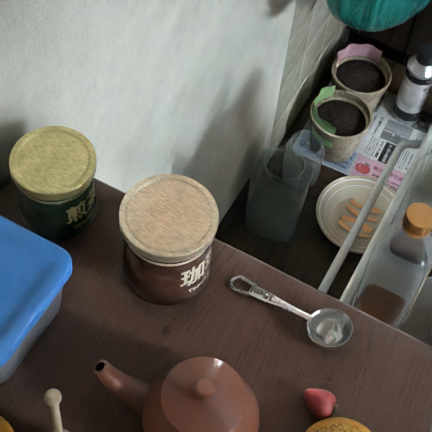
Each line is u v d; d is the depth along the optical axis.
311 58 1.942
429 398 0.782
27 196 0.803
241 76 1.499
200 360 0.714
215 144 1.536
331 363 0.794
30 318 0.721
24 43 0.805
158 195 0.779
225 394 0.696
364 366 0.795
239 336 0.803
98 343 0.790
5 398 0.756
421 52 1.930
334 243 1.856
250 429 0.707
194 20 1.177
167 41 1.122
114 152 1.122
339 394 0.778
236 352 0.794
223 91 1.441
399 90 2.037
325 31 1.953
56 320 0.800
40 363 0.776
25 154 0.806
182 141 1.358
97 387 0.767
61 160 0.805
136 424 0.751
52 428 0.745
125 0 0.958
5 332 0.712
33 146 0.812
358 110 1.980
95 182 0.886
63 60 0.888
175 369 0.709
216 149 1.556
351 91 1.981
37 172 0.796
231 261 0.846
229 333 0.804
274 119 1.872
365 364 0.796
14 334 0.712
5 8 0.751
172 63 1.172
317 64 2.028
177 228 0.761
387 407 0.775
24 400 0.756
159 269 0.767
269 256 1.862
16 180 0.788
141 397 0.723
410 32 2.064
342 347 0.804
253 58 1.519
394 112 2.080
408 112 2.047
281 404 0.770
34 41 0.819
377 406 0.774
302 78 1.947
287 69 1.781
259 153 1.881
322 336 0.806
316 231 1.905
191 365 0.710
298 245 1.882
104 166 1.111
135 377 0.774
